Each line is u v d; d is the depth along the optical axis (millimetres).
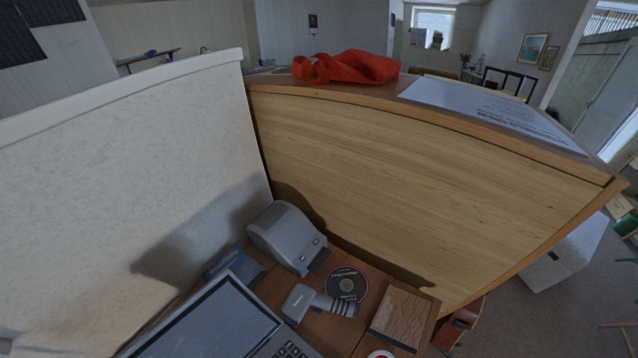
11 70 645
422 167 299
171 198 343
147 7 1408
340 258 511
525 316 768
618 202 1155
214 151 401
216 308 240
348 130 350
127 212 266
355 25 3914
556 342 610
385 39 3756
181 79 278
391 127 294
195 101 319
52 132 143
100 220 225
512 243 249
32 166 132
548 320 709
